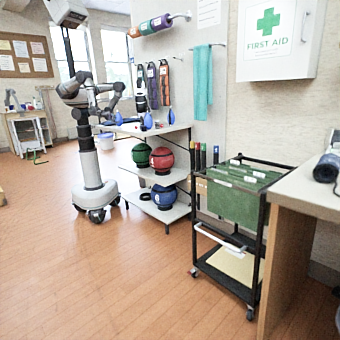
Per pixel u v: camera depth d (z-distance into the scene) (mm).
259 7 1006
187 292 1224
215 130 1501
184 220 1898
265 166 1327
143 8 1691
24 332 1060
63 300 1212
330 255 1186
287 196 649
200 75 1368
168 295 1212
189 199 1871
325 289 1197
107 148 4330
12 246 1672
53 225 1917
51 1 1484
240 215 1044
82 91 1656
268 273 808
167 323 1066
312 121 1088
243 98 1318
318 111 1059
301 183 719
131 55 1978
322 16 924
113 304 1175
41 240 1725
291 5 918
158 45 1677
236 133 1412
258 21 1024
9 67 4338
